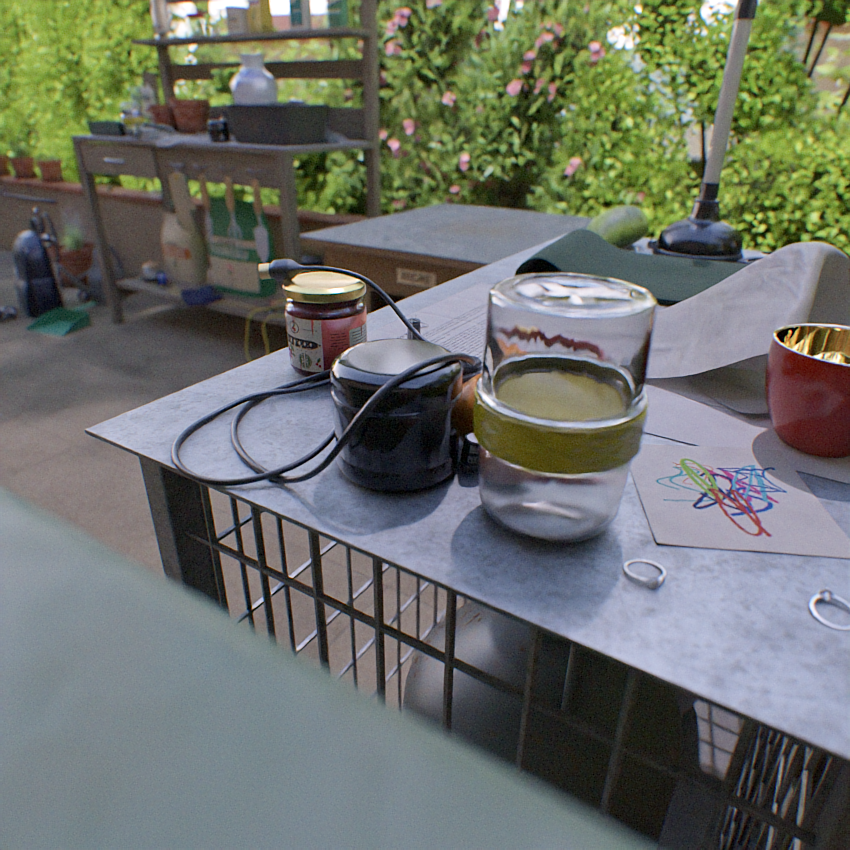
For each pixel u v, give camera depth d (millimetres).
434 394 347
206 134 2754
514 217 2243
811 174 2422
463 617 712
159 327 3092
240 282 2838
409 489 370
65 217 3683
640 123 2640
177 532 472
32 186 4095
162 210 3528
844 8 2189
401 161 3293
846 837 260
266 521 1681
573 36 2612
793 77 2372
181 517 472
